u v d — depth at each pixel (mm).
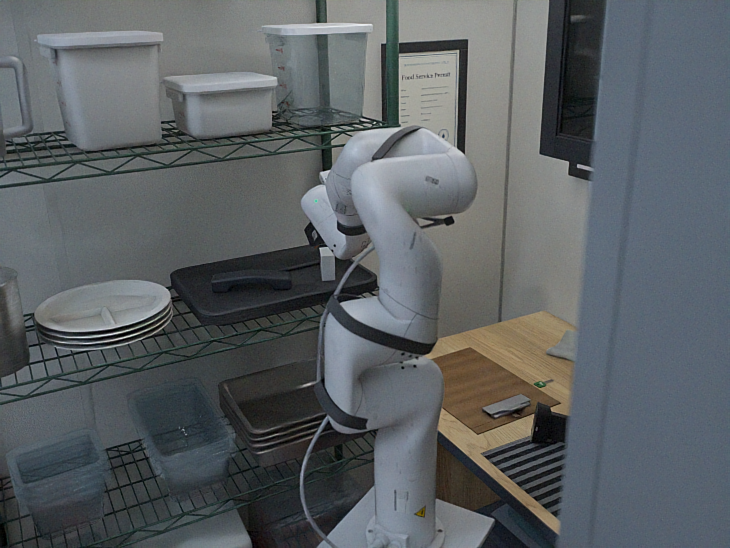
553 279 2008
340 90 1774
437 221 1022
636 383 432
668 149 381
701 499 405
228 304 1527
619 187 414
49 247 1564
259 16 1627
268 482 2032
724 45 343
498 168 2081
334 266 1632
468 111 1972
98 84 1228
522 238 2094
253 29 1629
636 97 392
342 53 1748
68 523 1782
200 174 1673
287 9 1652
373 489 1269
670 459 419
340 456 2081
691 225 377
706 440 394
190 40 1572
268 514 2067
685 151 372
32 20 1420
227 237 1751
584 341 464
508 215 2132
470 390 1644
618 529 470
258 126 1387
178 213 1676
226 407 1750
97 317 1438
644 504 445
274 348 1909
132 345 1720
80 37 1180
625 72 396
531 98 1951
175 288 1610
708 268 373
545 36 1862
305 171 1796
